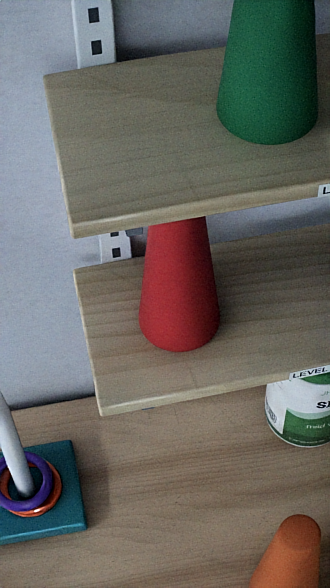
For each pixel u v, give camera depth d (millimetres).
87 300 907
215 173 662
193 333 855
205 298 833
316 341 875
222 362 864
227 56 651
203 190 653
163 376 856
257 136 673
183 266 789
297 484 1069
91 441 1107
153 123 693
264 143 677
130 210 643
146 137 684
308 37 622
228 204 653
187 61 734
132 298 908
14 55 734
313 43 634
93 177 662
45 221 899
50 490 1028
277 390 1034
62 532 1029
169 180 659
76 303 1013
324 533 1032
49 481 1030
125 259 936
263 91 644
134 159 672
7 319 1009
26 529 1020
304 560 860
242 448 1098
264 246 942
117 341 879
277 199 660
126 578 1006
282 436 1095
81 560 1019
